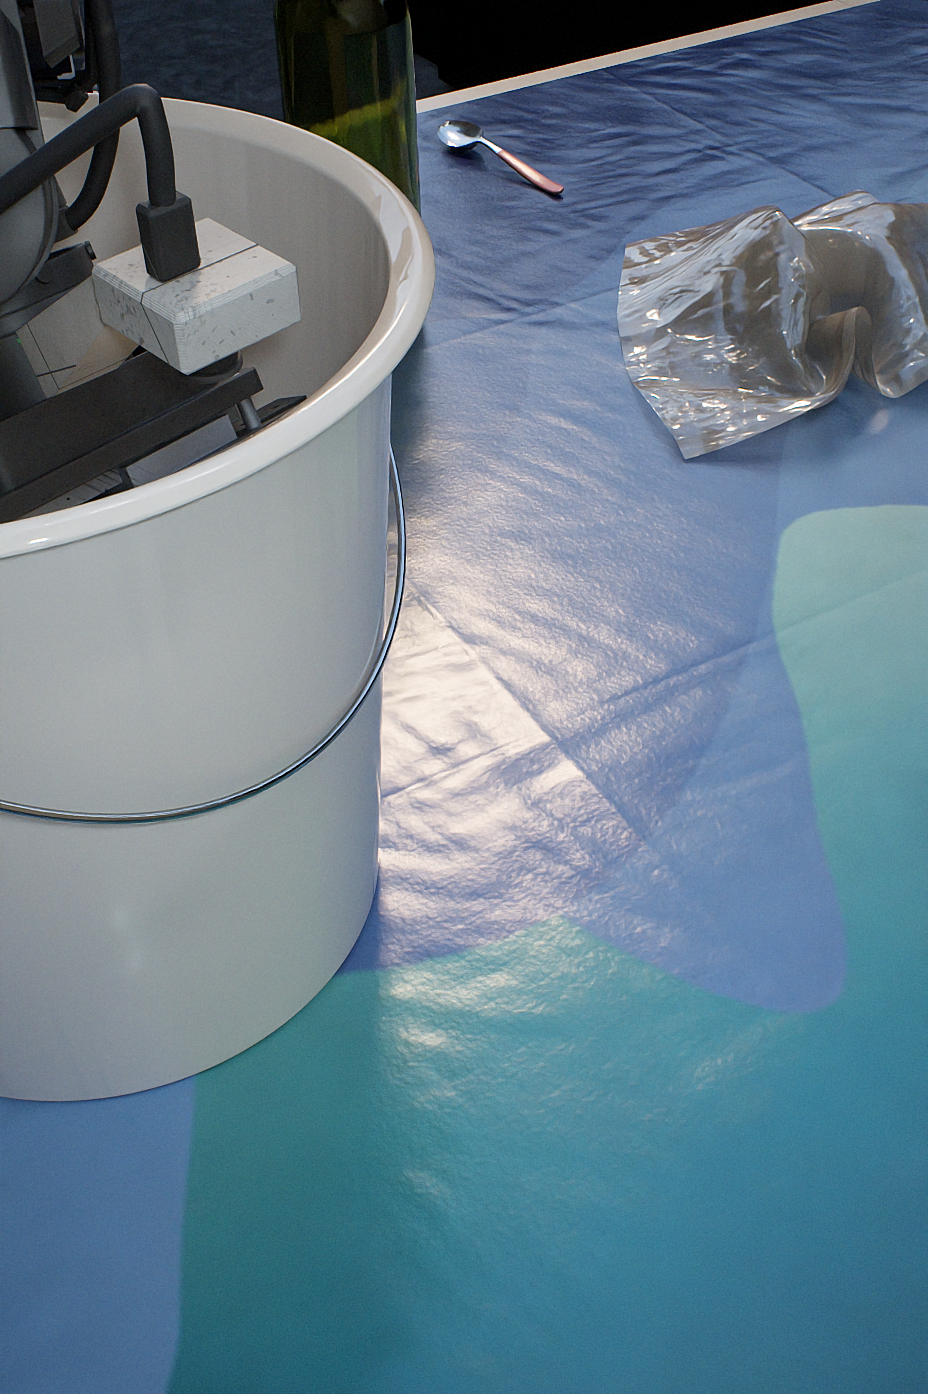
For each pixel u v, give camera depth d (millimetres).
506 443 854
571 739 677
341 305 525
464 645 726
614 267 1008
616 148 1150
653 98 1220
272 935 524
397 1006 572
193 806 437
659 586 756
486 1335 479
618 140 1161
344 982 581
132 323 364
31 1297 491
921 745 669
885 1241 499
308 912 536
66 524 354
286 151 517
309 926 542
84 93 449
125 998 503
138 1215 511
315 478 417
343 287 519
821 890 609
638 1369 470
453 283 996
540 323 954
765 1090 542
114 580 384
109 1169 524
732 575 761
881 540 780
